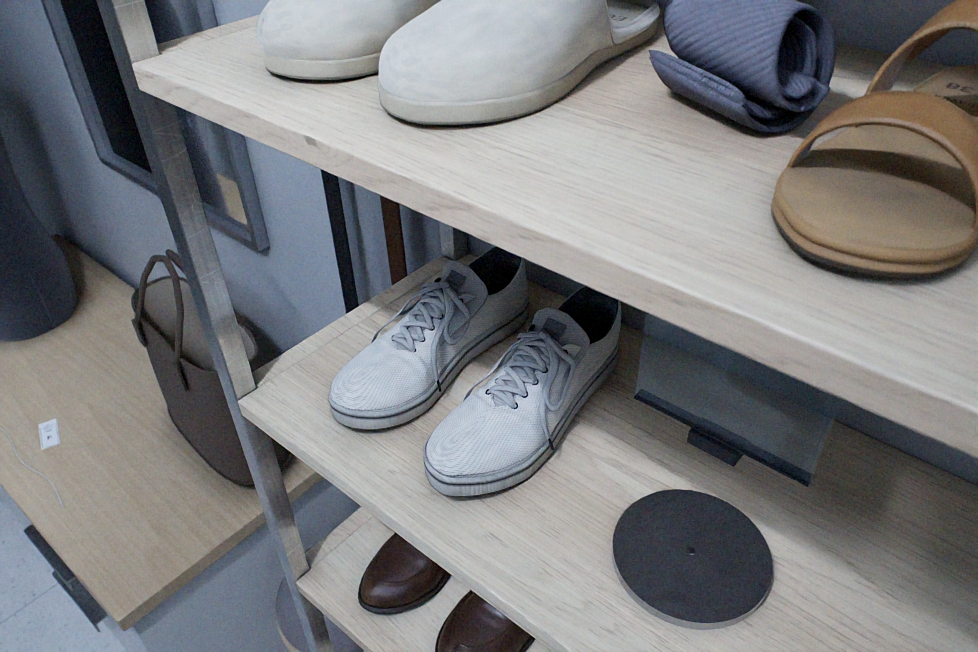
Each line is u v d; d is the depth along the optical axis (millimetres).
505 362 622
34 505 1210
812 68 374
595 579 524
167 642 1165
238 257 1268
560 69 411
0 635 1570
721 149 370
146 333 1171
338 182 896
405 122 402
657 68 401
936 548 537
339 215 926
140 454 1293
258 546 1243
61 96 1441
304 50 433
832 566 528
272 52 442
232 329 636
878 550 537
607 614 503
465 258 843
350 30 434
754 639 487
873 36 478
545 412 589
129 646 1337
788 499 574
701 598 502
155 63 483
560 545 546
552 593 516
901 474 591
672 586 509
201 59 487
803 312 267
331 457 616
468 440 571
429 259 912
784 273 286
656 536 541
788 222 295
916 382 238
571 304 679
